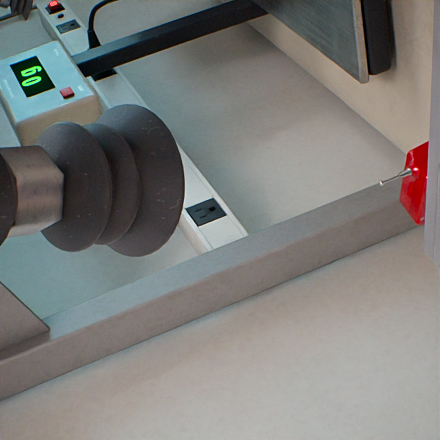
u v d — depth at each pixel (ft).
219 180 3.281
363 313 2.635
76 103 2.990
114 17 4.581
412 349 2.493
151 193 0.465
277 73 3.819
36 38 4.561
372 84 3.137
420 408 2.330
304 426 2.355
